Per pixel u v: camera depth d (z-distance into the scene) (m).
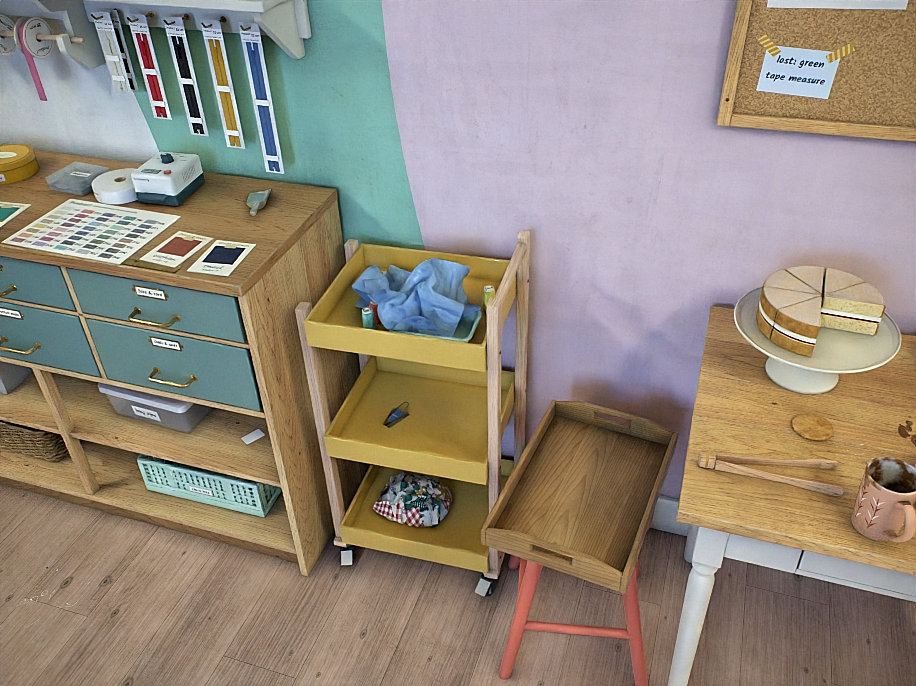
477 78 1.644
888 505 1.181
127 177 1.900
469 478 1.811
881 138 1.446
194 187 1.889
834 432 1.420
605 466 1.762
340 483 2.219
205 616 2.033
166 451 2.040
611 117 1.601
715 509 1.291
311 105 1.805
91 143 2.079
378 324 1.742
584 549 1.587
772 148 1.536
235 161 1.963
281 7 1.619
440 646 1.943
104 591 2.105
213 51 1.724
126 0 1.608
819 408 1.470
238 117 1.807
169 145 2.001
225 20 1.732
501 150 1.718
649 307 1.822
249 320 1.634
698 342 1.834
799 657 1.891
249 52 1.703
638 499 1.684
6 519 2.314
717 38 1.457
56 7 1.756
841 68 1.410
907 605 1.992
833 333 1.468
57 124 2.080
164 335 1.743
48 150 2.142
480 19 1.574
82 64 1.860
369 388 2.080
